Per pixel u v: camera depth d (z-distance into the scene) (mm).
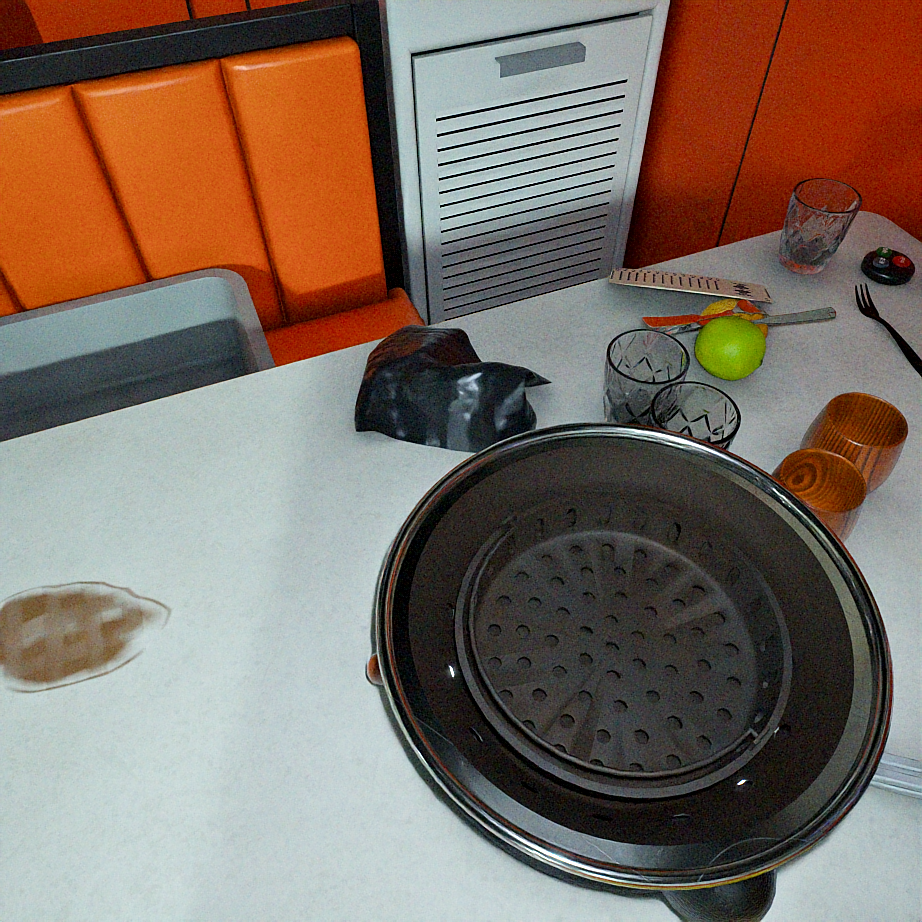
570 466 625
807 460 648
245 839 523
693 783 466
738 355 762
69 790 546
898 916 485
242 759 558
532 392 802
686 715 534
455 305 1609
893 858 507
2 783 550
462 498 588
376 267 1359
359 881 504
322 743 565
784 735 538
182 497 719
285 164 1148
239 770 553
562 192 1503
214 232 1182
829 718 483
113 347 1195
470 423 743
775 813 434
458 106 1288
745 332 763
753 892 417
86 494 724
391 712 579
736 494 592
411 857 513
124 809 537
